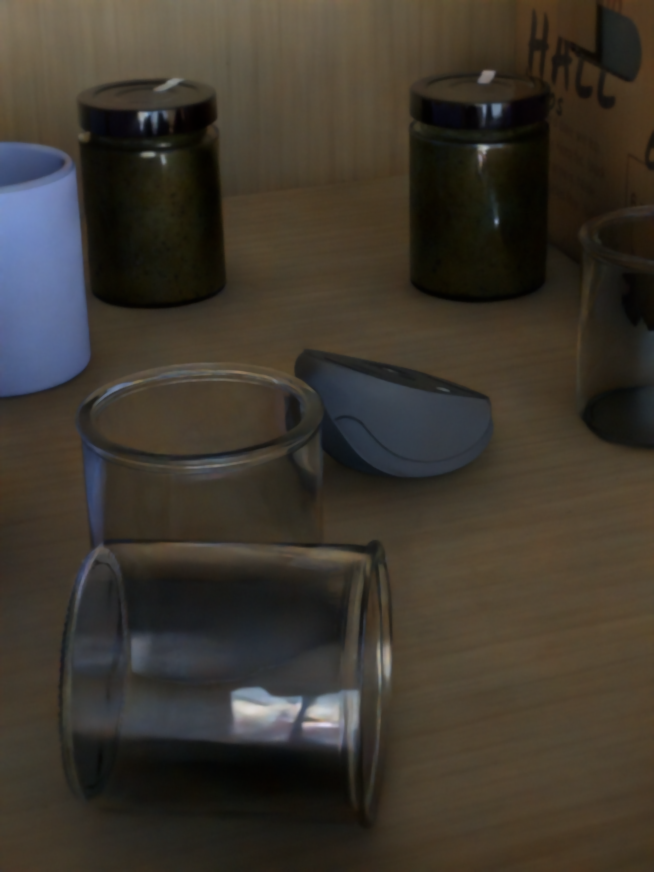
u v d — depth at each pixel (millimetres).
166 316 931
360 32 1191
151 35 1143
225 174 1196
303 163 1212
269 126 1194
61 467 764
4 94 1125
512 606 647
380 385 704
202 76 1165
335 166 1221
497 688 597
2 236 803
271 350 883
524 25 1013
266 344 891
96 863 517
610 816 532
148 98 924
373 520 712
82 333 854
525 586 660
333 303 943
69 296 837
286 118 1196
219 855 519
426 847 520
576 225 981
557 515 712
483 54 1228
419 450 726
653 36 862
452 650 620
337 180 1226
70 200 827
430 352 876
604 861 513
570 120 971
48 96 1135
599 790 544
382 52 1202
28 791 550
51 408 823
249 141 1193
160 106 902
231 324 918
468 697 593
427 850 519
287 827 531
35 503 733
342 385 705
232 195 1203
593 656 614
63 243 826
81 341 854
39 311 825
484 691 596
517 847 519
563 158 986
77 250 840
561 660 613
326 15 1179
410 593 658
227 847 523
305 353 727
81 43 1129
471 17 1215
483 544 691
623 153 911
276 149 1202
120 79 1147
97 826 533
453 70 1225
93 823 535
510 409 810
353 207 1099
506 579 665
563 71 971
